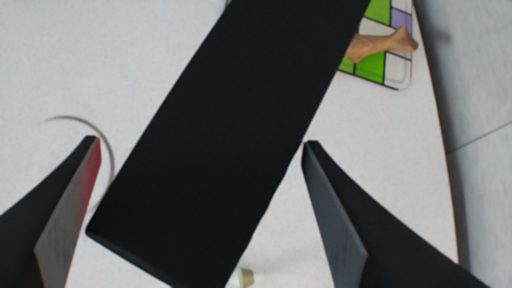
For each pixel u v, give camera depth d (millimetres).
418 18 580
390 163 474
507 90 422
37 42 424
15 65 412
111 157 410
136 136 422
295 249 426
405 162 479
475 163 476
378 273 79
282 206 435
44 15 433
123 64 438
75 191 106
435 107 509
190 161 121
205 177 120
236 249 115
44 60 421
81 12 443
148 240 113
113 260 387
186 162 120
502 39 424
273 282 413
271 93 129
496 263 432
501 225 429
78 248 382
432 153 491
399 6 535
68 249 99
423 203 471
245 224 118
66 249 97
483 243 456
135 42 447
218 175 120
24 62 415
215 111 126
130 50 444
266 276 413
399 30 465
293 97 130
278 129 126
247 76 130
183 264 113
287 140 126
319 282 423
